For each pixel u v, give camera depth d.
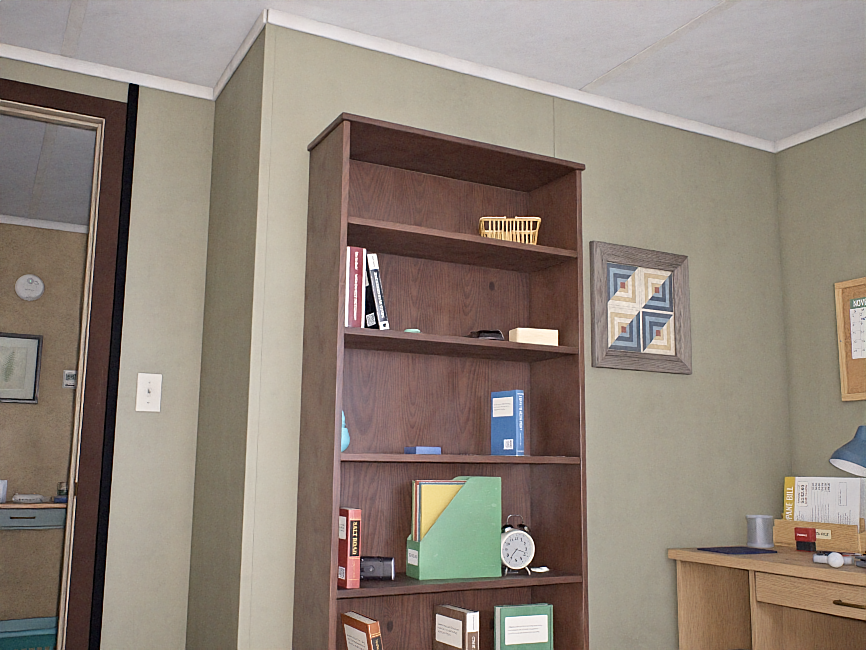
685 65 2.582
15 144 3.291
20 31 2.423
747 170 3.098
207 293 2.644
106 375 2.496
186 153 2.712
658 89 2.748
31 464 4.151
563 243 2.420
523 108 2.652
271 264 2.198
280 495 2.128
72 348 4.308
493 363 2.461
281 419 2.155
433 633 2.251
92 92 2.600
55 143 3.276
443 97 2.517
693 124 2.983
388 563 2.069
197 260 2.683
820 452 2.904
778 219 3.142
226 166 2.560
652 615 2.624
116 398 2.499
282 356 2.179
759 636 2.377
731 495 2.847
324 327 2.068
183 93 2.724
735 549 2.609
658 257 2.801
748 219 3.066
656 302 2.796
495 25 2.360
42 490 4.159
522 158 2.314
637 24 2.346
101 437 2.467
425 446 2.322
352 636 2.043
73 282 4.352
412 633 2.232
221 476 2.307
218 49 2.516
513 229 2.337
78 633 2.372
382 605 2.203
